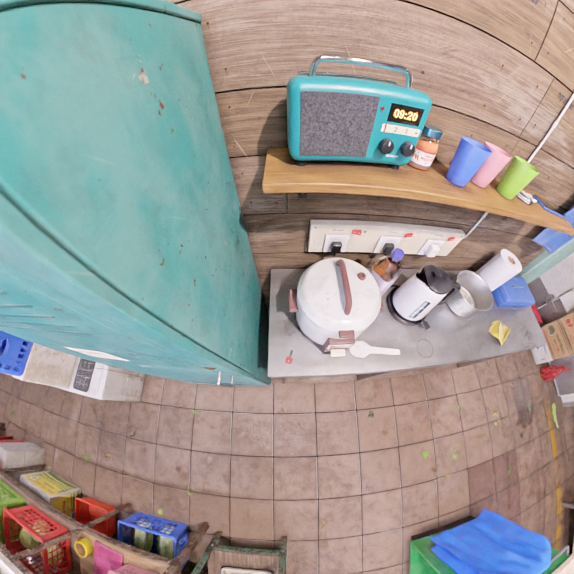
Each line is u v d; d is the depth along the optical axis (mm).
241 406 1284
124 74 95
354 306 507
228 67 247
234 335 488
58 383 868
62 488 789
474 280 703
